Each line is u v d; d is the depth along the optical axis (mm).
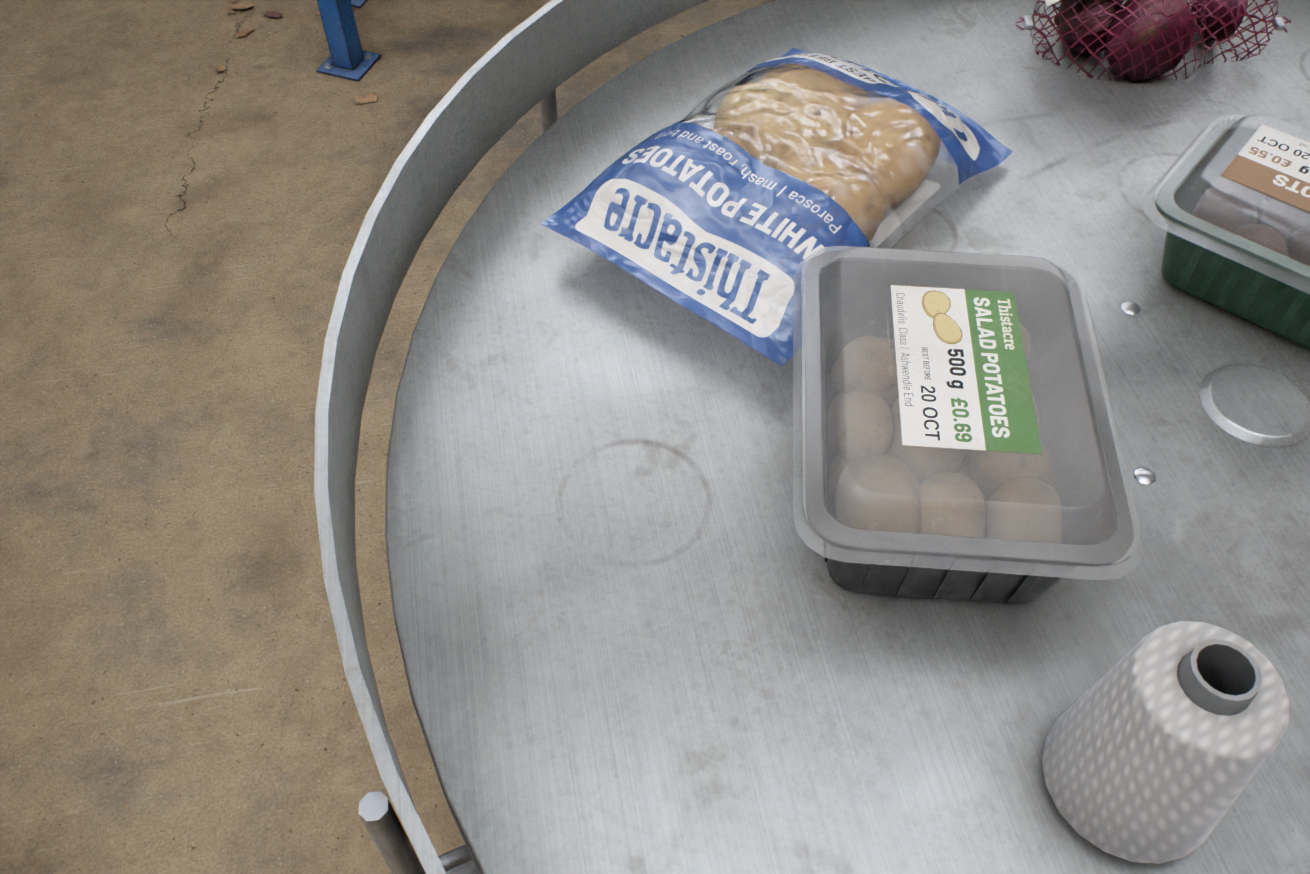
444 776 484
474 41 2183
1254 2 871
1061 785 460
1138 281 678
